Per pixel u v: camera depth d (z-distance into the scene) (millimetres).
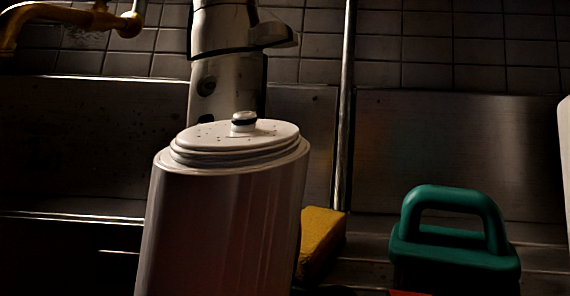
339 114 493
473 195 334
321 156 486
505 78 524
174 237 149
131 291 395
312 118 500
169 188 155
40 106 520
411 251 315
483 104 495
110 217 429
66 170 495
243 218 157
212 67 280
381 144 487
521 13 549
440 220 453
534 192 464
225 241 152
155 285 147
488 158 477
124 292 395
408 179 474
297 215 189
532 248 398
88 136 506
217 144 169
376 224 435
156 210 156
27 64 560
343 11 561
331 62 541
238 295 152
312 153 488
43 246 412
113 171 492
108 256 405
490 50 536
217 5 311
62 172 495
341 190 462
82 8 581
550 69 525
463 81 525
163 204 154
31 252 411
